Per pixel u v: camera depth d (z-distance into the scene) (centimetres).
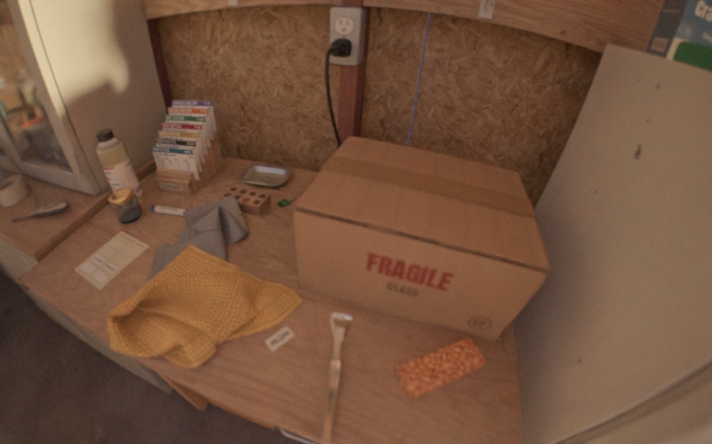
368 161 42.8
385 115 66.4
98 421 91.6
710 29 18.6
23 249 44.5
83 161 52.9
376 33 55.0
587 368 27.1
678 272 17.7
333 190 36.4
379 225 31.5
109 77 53.0
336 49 42.5
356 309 41.8
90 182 55.9
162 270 44.2
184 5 52.6
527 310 46.3
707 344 13.3
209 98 76.7
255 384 32.7
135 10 52.6
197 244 49.5
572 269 35.6
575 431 25.2
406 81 59.8
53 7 35.5
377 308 41.1
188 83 75.2
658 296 19.6
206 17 61.4
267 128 78.0
